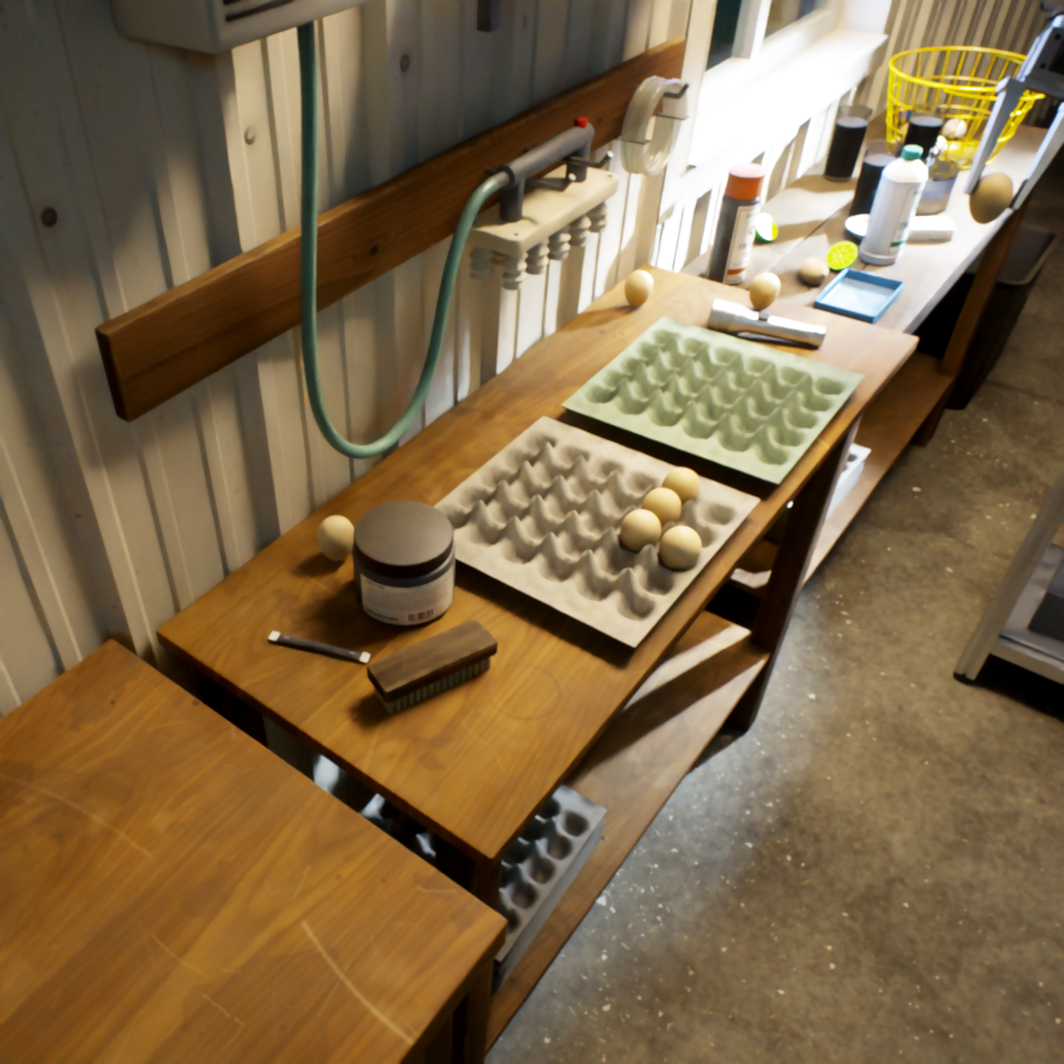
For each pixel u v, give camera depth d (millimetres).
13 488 854
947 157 2104
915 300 1644
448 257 1058
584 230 1197
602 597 1044
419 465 1247
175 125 834
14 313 784
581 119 1143
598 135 1310
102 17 744
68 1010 715
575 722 927
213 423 1017
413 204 1063
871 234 1723
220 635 1038
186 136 848
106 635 1029
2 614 908
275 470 1105
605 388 1320
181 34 682
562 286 1499
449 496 1157
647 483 1173
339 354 1140
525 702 948
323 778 1513
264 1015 705
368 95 998
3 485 845
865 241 1741
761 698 1936
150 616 1071
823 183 2033
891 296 1613
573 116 1242
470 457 1255
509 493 1144
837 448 1512
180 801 847
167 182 848
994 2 2777
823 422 1231
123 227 836
